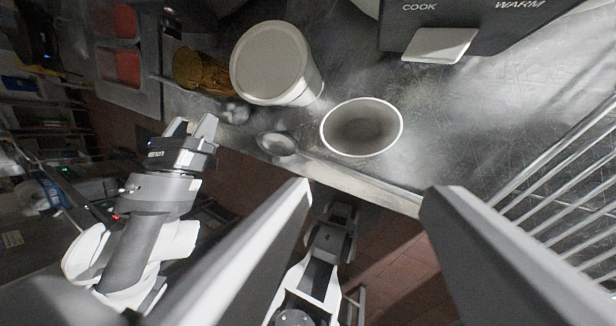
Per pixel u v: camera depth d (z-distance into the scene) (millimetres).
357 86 242
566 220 187
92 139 3384
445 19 123
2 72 2405
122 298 273
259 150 361
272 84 194
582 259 190
